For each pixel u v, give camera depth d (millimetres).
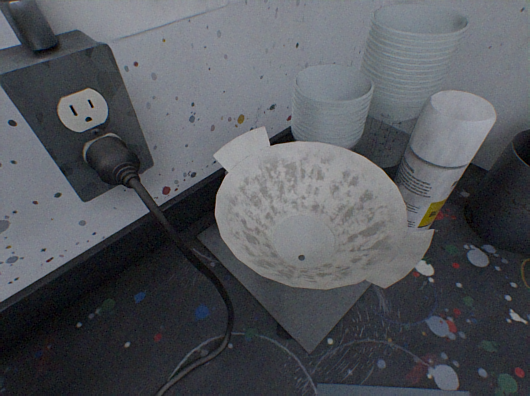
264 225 329
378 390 305
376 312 359
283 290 378
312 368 322
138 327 356
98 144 242
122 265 398
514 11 408
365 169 319
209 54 338
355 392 304
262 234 320
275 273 251
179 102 344
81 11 239
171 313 366
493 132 498
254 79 406
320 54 475
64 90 213
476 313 355
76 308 374
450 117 279
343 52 515
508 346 331
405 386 308
